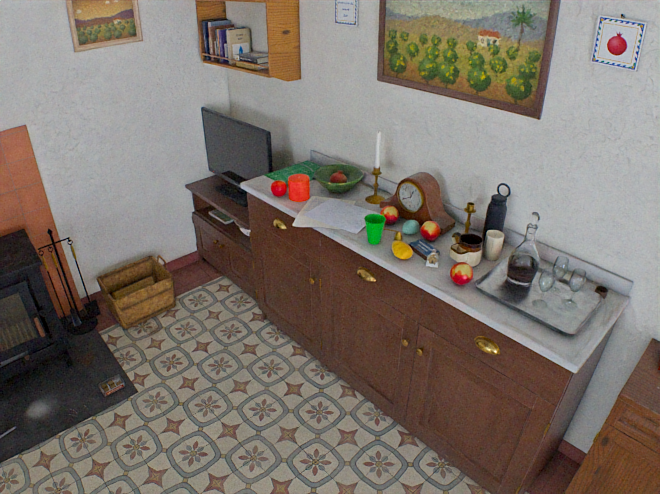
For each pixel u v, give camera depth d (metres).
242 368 2.528
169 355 2.606
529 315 1.465
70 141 2.521
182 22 2.697
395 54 1.973
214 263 3.237
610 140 1.442
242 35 2.644
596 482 1.525
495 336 1.513
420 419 1.994
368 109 2.216
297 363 2.562
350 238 1.918
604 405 1.775
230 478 1.952
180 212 3.206
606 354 1.703
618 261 1.556
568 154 1.570
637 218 1.457
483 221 1.921
